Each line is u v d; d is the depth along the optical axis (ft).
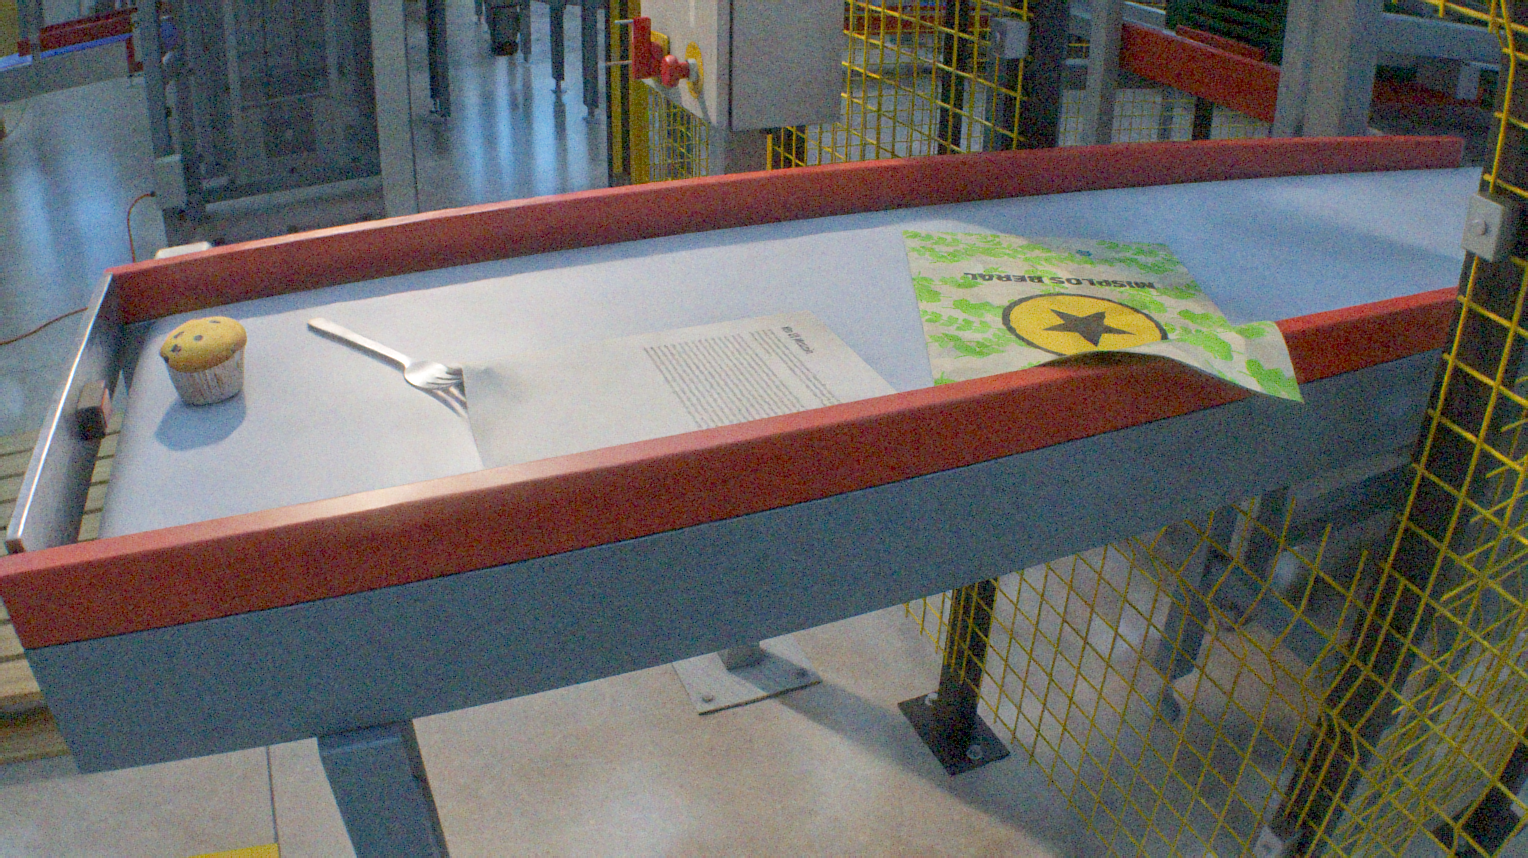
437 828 4.011
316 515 1.734
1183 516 2.621
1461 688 2.565
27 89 9.818
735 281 3.052
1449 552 2.585
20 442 7.034
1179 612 5.455
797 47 4.200
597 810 5.149
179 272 2.805
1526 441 3.361
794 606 2.220
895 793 5.307
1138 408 2.378
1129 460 2.441
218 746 1.819
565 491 1.890
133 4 22.626
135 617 1.646
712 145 4.871
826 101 4.353
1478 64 5.357
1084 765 5.453
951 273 3.136
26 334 9.883
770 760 5.506
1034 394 2.229
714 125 4.252
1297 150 4.334
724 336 2.730
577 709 5.788
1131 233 3.535
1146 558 7.105
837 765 5.481
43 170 16.032
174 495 2.022
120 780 4.925
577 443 2.258
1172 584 6.846
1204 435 2.519
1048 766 5.456
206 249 3.170
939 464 2.207
